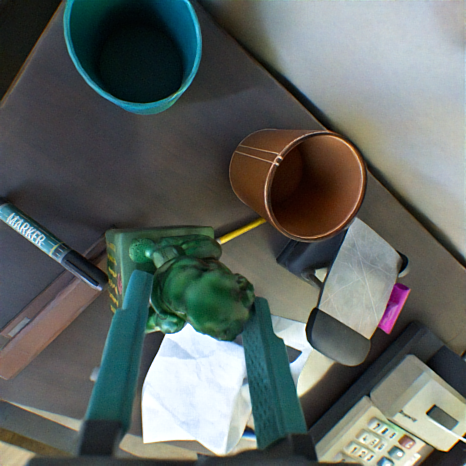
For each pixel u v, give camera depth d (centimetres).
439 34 15.8
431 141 25.1
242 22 28.2
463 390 39.9
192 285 13.9
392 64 20.1
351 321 29.6
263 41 28.9
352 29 19.7
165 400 35.0
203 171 30.5
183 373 33.5
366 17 18.0
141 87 26.3
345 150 22.8
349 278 29.5
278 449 11.4
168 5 19.5
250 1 24.4
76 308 26.5
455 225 38.4
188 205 31.2
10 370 25.8
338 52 22.8
